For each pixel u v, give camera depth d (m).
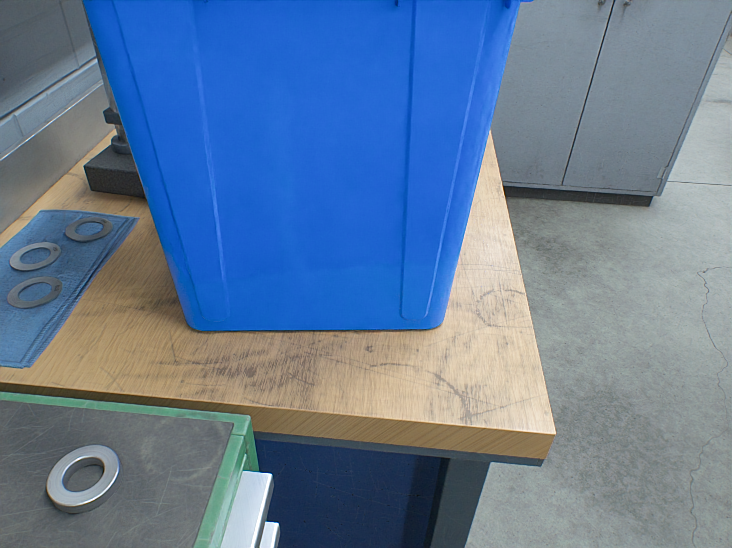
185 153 0.485
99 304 0.677
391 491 0.850
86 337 0.632
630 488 1.483
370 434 0.574
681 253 2.350
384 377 0.597
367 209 0.535
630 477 1.509
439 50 0.434
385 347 0.632
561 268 2.245
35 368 0.594
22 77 0.852
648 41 2.160
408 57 0.440
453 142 0.488
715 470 1.533
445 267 0.588
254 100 0.459
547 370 1.808
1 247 0.755
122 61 0.434
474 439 0.563
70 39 0.964
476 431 0.554
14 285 0.697
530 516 1.414
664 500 1.459
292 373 0.598
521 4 2.122
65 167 0.926
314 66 0.442
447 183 0.515
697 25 2.109
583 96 2.315
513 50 2.228
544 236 2.424
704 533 1.391
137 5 0.405
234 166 0.499
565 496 1.460
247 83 0.449
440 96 0.459
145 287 0.704
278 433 0.590
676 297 2.119
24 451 0.451
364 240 0.559
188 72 0.439
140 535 0.400
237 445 0.465
